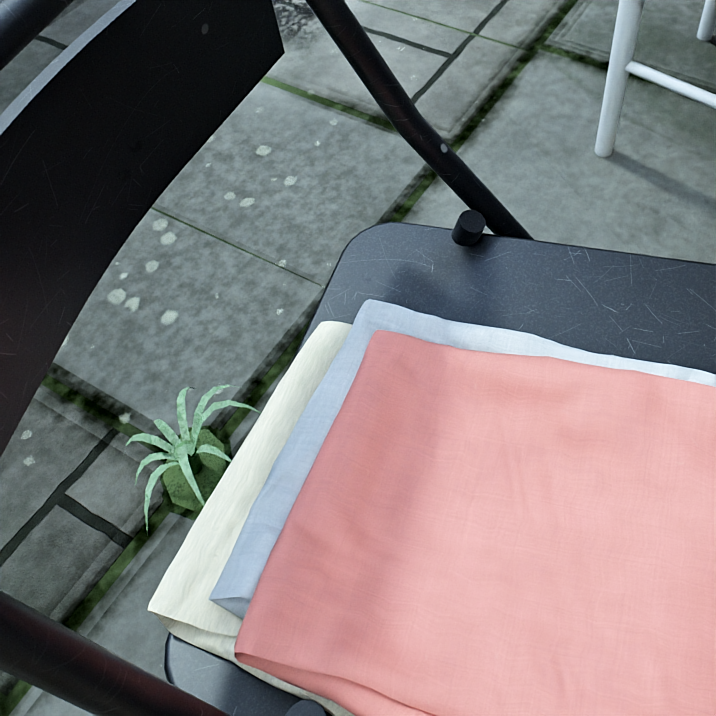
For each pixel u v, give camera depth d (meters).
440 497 0.504
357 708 0.416
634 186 1.331
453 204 1.303
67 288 0.428
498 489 0.508
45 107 0.400
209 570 0.477
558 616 0.455
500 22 1.656
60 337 0.424
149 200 0.494
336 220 1.279
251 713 0.439
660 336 0.617
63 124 0.414
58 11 0.387
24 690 0.815
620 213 1.290
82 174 0.433
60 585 0.888
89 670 0.331
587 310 0.634
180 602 0.461
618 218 1.282
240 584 0.453
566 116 1.453
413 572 0.472
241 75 0.560
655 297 0.643
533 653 0.441
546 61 1.566
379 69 0.606
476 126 1.440
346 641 0.433
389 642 0.441
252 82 0.574
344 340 0.595
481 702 0.421
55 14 0.385
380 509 0.495
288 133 1.421
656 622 0.452
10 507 0.949
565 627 0.451
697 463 0.512
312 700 0.428
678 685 0.428
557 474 0.515
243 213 1.288
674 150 1.391
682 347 0.610
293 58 1.572
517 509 0.499
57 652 0.322
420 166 1.364
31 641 0.314
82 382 1.071
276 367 1.095
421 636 0.446
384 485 0.505
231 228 1.266
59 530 0.931
